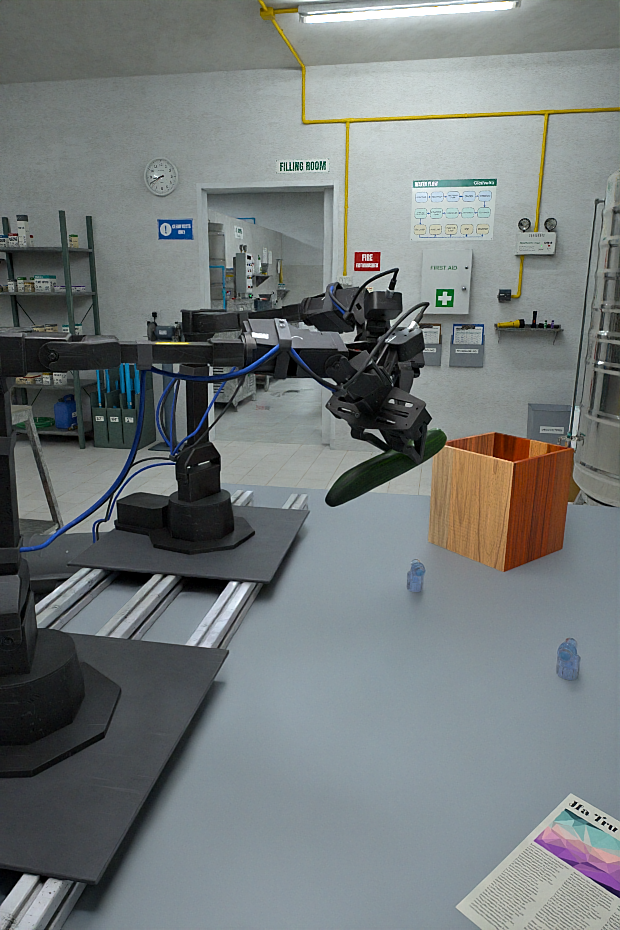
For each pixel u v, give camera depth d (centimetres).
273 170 505.4
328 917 58.5
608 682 93.4
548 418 481.6
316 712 86.6
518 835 67.3
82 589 113.3
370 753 79.0
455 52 452.3
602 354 294.4
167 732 75.4
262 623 109.2
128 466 77.4
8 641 69.9
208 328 115.8
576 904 59.8
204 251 533.8
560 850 65.5
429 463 511.8
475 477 131.1
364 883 61.8
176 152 516.0
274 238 1109.6
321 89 484.2
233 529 134.8
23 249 515.0
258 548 128.2
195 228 528.4
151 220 533.6
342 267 514.0
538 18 394.2
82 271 556.1
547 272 486.5
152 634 105.6
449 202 487.0
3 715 70.8
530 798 72.2
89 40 433.3
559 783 74.4
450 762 77.6
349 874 62.8
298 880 62.1
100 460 515.8
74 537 227.5
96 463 507.2
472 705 88.2
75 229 547.9
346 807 70.8
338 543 143.2
